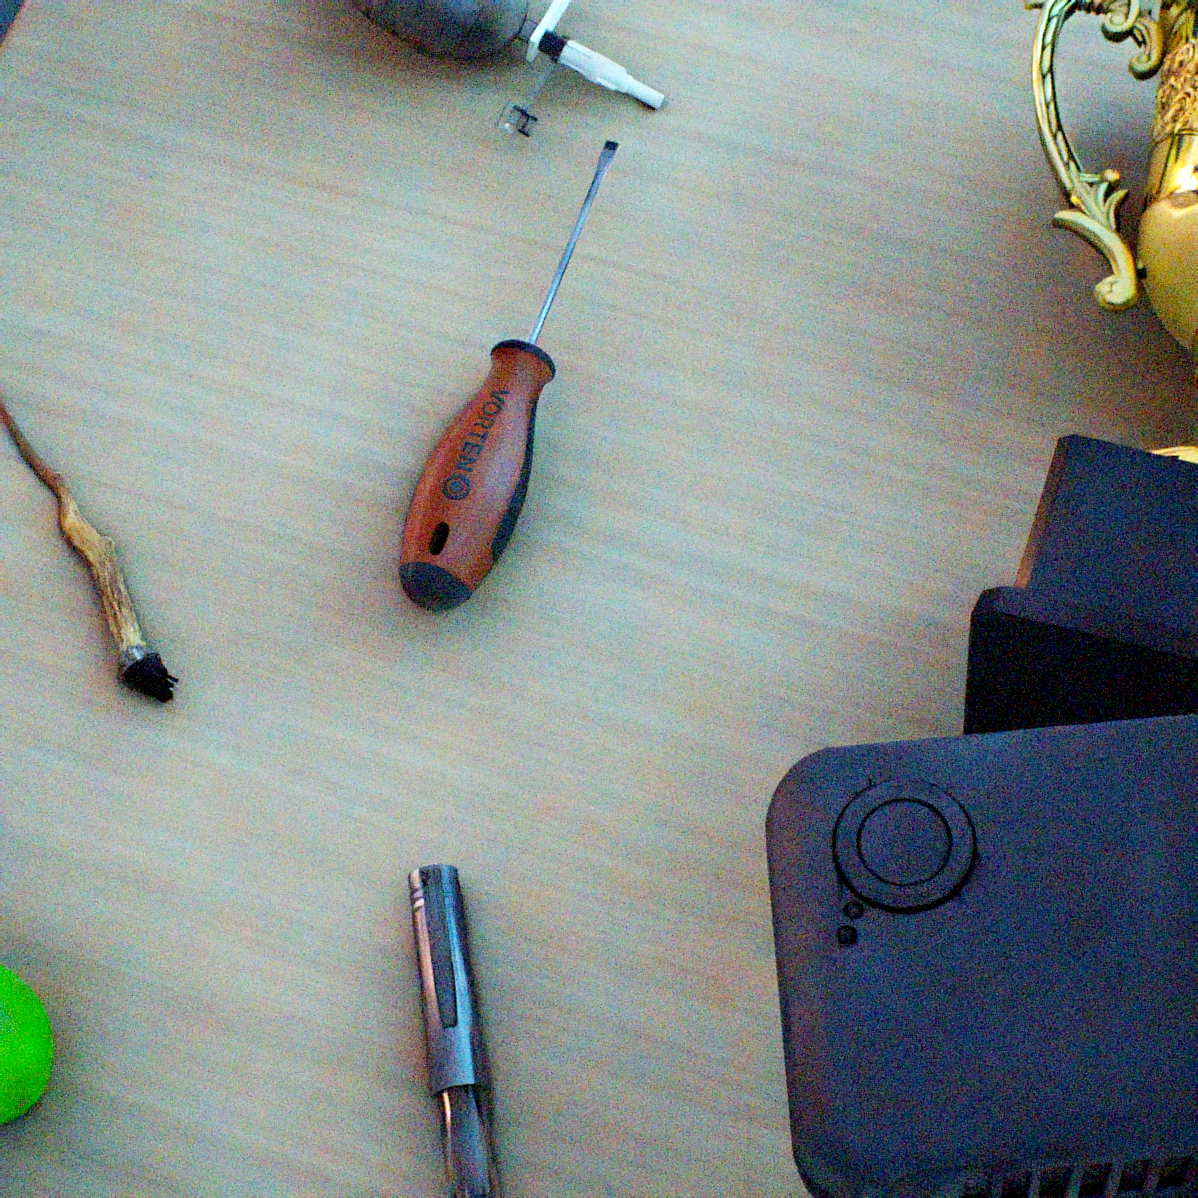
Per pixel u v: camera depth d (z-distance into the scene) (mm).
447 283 816
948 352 793
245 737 758
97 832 750
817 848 567
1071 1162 543
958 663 751
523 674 760
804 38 844
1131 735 572
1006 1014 548
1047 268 802
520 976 723
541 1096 708
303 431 798
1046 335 792
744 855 732
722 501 778
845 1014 551
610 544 775
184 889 741
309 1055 718
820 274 807
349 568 778
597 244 818
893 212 814
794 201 819
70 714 766
